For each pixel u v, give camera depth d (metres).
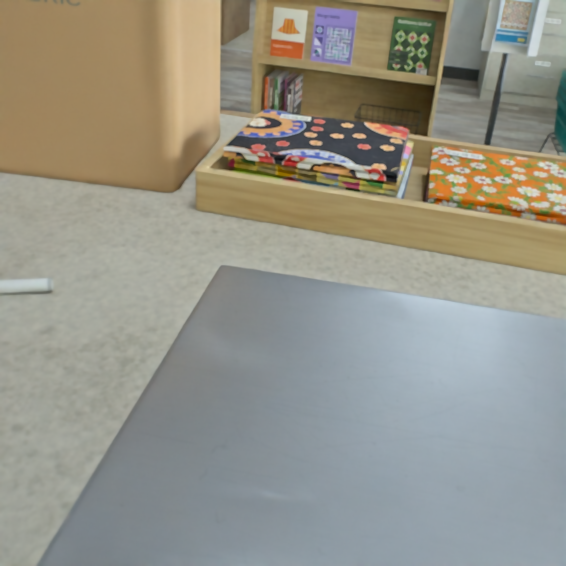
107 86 0.456
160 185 0.484
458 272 0.410
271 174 0.473
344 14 2.974
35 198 0.461
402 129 0.533
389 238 0.436
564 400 0.239
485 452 0.212
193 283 0.373
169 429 0.210
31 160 0.490
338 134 0.506
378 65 3.012
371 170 0.444
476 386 0.242
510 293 0.392
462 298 0.382
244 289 0.291
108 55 0.446
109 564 0.166
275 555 0.172
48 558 0.167
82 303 0.346
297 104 3.281
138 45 0.441
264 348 0.252
